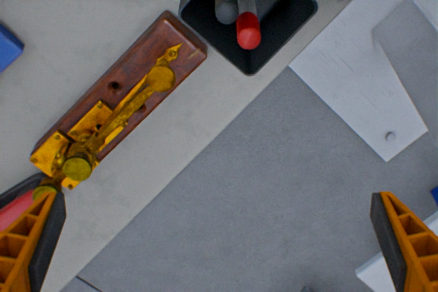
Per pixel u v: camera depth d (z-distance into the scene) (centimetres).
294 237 175.7
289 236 175.5
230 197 169.7
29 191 69.7
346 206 171.4
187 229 174.1
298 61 151.5
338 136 161.9
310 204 171.0
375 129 159.8
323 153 164.1
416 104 115.7
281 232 174.9
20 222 17.7
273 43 57.8
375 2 145.5
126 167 72.5
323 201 170.6
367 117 158.3
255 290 183.7
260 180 167.5
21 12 64.5
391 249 17.2
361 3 145.6
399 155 164.6
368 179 167.7
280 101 157.4
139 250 176.9
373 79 153.8
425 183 168.4
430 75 118.5
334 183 168.1
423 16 134.7
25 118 69.6
